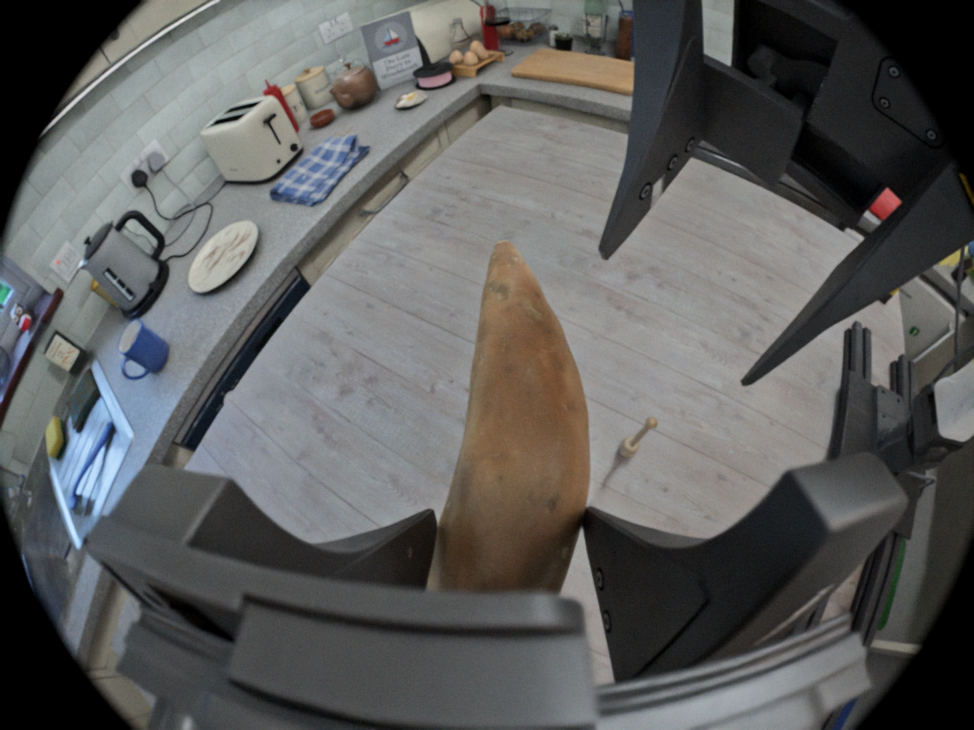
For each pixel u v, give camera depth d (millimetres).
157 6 299
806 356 466
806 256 545
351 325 567
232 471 482
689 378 475
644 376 484
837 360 456
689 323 510
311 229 704
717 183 639
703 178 647
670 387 473
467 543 127
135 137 592
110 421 552
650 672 68
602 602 110
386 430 488
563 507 128
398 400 505
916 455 257
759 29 75
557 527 126
